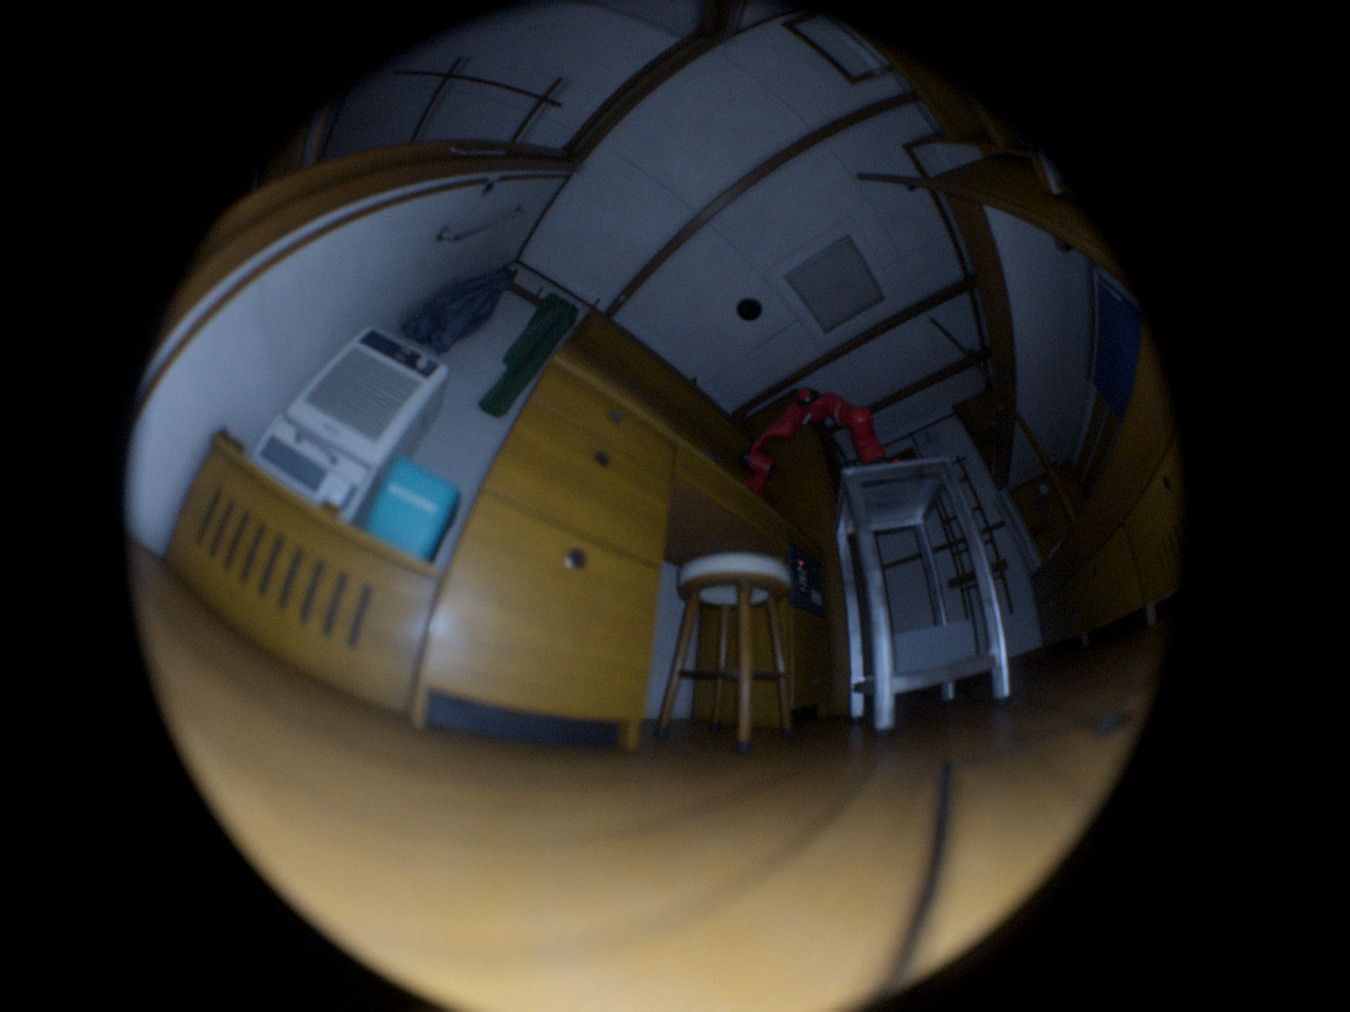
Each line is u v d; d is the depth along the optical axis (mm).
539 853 109
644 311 1635
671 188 952
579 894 76
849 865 83
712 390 2113
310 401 322
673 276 1416
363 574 310
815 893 65
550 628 437
